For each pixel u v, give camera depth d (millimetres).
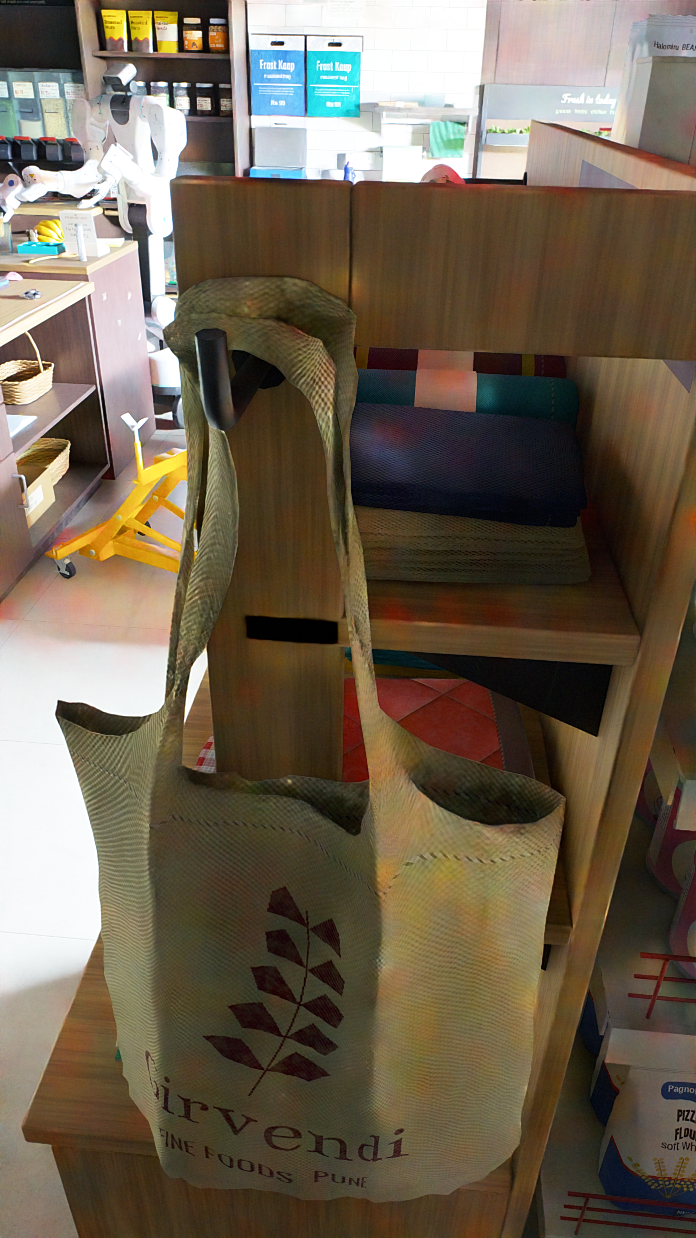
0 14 4888
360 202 325
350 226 332
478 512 436
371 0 4714
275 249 337
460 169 5101
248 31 4839
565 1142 925
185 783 455
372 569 445
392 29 4774
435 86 4895
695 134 659
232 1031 532
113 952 606
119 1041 655
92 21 4735
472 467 450
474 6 4687
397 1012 479
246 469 386
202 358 269
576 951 535
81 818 2106
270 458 383
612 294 334
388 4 4716
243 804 473
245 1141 565
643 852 811
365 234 331
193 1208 755
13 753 2303
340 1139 541
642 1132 807
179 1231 780
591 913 516
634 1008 673
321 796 480
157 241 4171
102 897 600
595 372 567
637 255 326
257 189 326
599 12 4652
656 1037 655
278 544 405
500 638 421
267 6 4770
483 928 468
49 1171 1425
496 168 5054
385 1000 468
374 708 402
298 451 380
